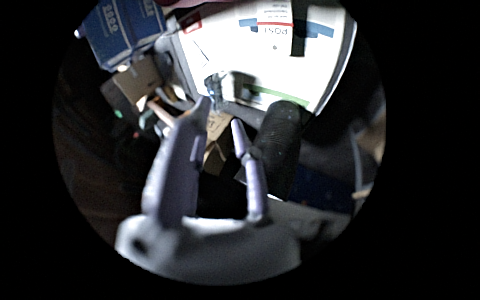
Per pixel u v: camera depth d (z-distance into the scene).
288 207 0.829
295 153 0.102
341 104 0.388
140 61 0.337
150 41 0.139
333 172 0.773
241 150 0.071
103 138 1.314
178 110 0.765
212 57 0.214
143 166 2.700
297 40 0.083
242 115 0.317
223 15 0.114
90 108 1.186
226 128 0.323
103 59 0.052
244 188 2.449
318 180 0.924
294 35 0.081
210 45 0.188
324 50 0.061
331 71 0.071
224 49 0.179
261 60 0.153
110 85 0.732
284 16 0.058
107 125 1.919
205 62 0.234
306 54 0.089
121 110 1.017
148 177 1.834
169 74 0.399
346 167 0.495
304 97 0.142
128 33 0.064
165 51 0.291
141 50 0.165
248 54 0.160
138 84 0.382
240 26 0.120
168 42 0.244
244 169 0.120
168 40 0.236
